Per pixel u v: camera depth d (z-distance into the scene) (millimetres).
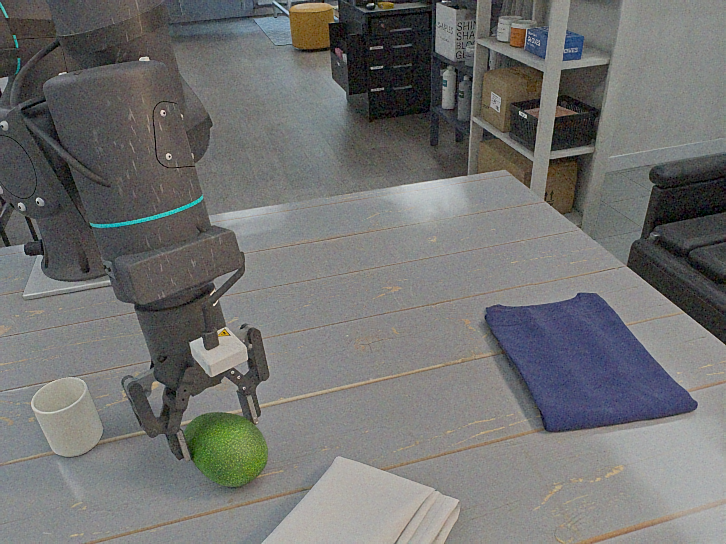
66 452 644
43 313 889
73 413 625
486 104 2813
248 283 934
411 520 534
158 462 643
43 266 967
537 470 613
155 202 485
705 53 3200
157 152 478
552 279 907
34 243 970
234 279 511
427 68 4236
